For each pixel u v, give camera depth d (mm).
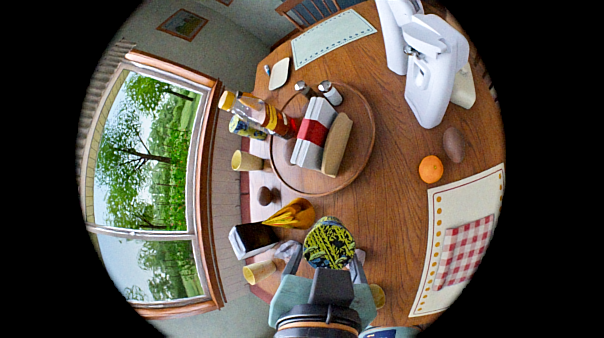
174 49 786
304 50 530
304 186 386
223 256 923
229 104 275
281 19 1579
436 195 189
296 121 443
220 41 1265
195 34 943
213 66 1186
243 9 1280
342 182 318
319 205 389
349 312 51
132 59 456
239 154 539
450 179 171
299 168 407
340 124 270
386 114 299
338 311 52
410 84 200
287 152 369
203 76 1073
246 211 1117
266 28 1737
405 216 234
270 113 355
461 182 145
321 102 237
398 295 170
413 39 80
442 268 114
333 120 279
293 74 553
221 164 1138
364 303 61
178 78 952
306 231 399
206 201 965
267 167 558
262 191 484
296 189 402
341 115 263
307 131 243
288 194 468
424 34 66
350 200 334
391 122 289
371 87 330
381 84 310
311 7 1055
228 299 769
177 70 870
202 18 984
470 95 101
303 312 56
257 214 558
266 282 465
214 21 1166
